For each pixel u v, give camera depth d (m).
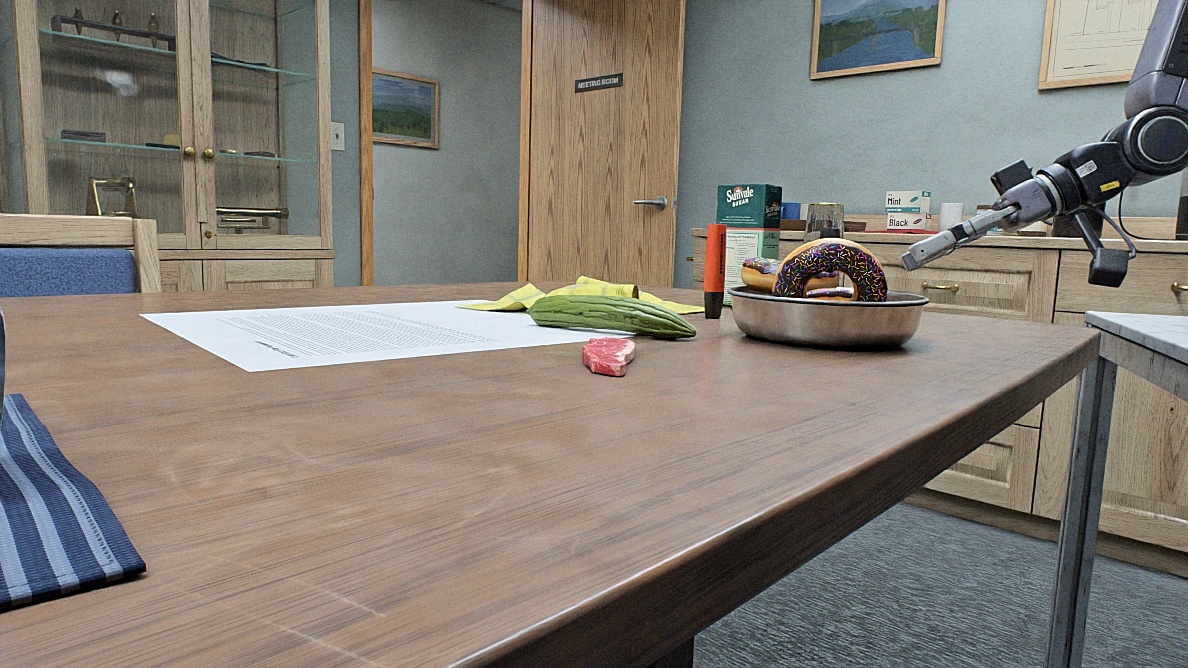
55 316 0.800
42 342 0.638
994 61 2.608
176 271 2.470
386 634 0.201
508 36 5.713
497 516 0.286
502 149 5.792
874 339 0.720
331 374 0.541
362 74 3.282
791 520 0.313
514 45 5.762
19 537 0.248
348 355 0.618
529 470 0.341
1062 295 2.083
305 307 0.951
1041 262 2.112
